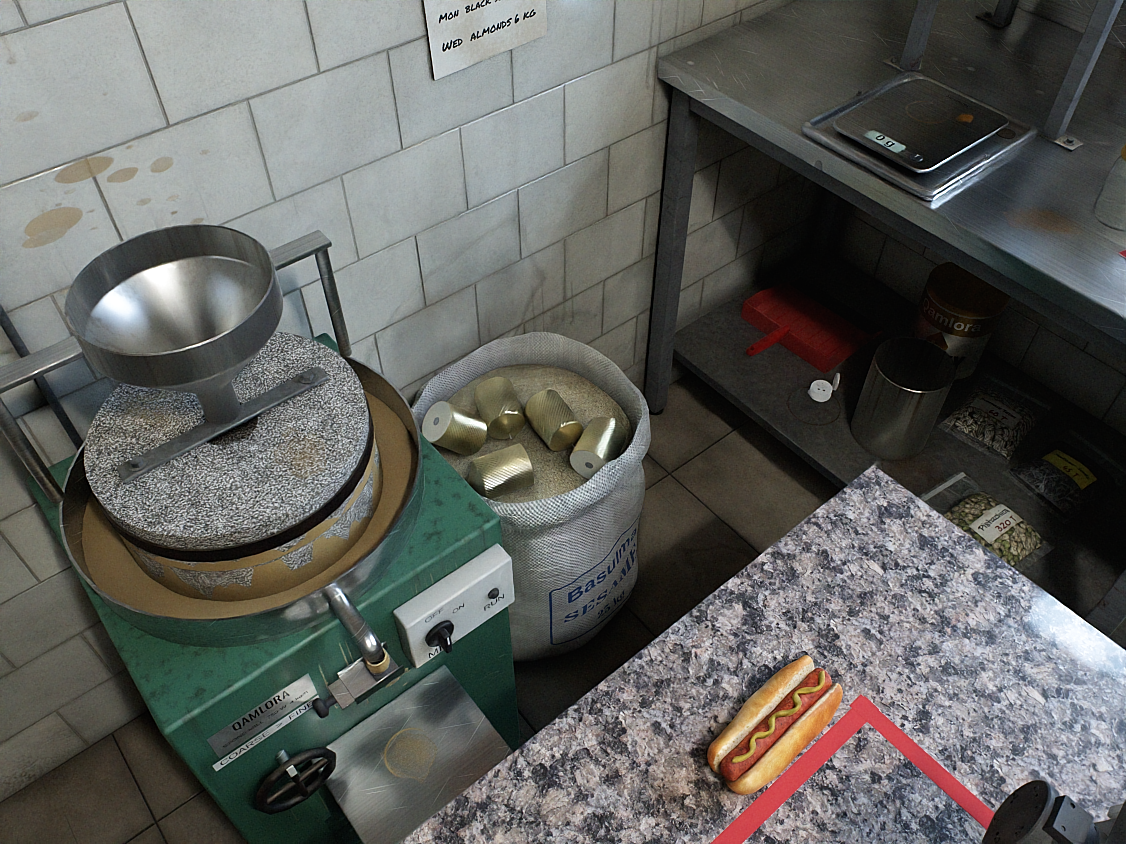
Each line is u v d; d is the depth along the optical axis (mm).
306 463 982
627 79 1543
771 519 2000
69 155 1041
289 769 1029
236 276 962
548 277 1718
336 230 1342
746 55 1558
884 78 1506
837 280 2220
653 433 2164
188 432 1003
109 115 1044
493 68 1351
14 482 1246
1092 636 971
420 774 1124
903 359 1840
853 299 2174
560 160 1555
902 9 1671
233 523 930
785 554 1039
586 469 1490
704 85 1498
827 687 891
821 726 876
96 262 900
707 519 2000
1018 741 896
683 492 2049
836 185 1427
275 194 1242
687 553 1943
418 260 1483
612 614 1753
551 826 845
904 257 2164
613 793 864
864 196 1394
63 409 1215
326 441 1002
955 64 1537
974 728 905
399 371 1608
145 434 1009
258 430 1013
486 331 1695
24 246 1069
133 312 939
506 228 1568
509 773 877
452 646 1212
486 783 871
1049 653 958
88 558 1048
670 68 1542
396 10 1195
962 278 1900
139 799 1608
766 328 2083
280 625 976
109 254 910
